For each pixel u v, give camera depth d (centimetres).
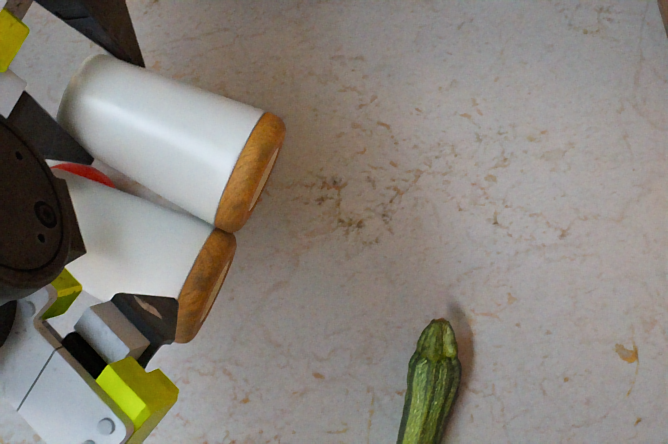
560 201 77.1
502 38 81.5
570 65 80.8
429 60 80.8
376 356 73.2
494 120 79.2
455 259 75.6
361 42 81.3
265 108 79.4
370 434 71.4
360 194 77.2
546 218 76.7
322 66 80.6
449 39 81.4
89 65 54.2
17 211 31.1
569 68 80.7
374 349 73.4
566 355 73.3
